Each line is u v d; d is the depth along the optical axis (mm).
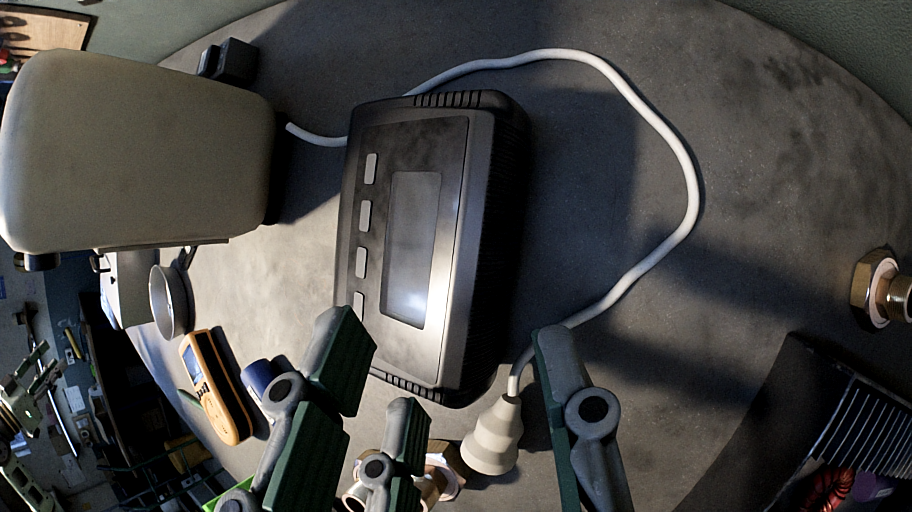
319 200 235
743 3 97
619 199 156
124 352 2168
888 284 57
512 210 132
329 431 74
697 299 142
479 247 122
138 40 292
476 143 118
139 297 387
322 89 227
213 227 189
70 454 1284
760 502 76
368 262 156
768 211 119
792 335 110
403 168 139
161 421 2372
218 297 314
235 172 191
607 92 151
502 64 166
